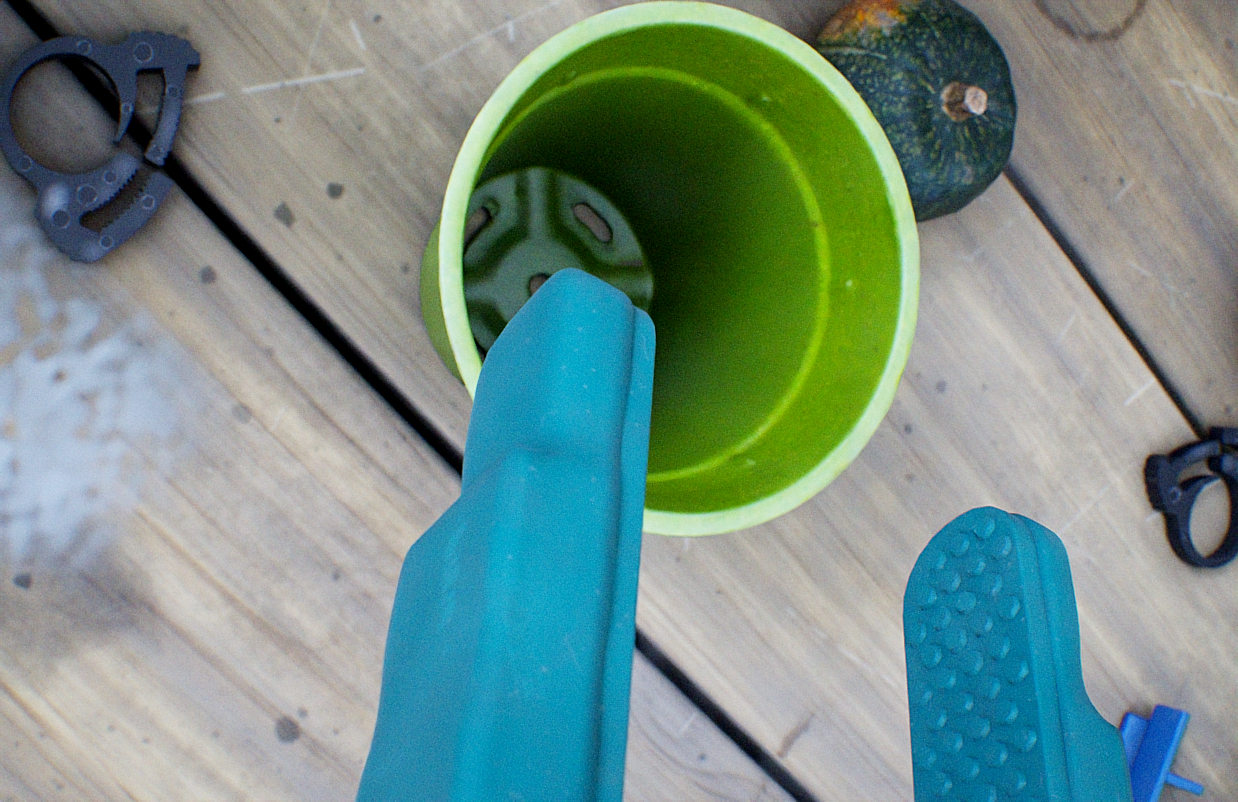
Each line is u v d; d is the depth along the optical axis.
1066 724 0.141
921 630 0.163
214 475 0.374
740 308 0.380
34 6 0.359
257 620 0.377
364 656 0.389
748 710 0.435
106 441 0.363
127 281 0.366
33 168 0.348
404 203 0.396
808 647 0.444
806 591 0.444
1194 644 0.511
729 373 0.372
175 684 0.368
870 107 0.405
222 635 0.373
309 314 0.407
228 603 0.374
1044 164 0.485
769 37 0.317
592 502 0.119
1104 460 0.493
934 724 0.153
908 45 0.405
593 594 0.113
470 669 0.104
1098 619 0.492
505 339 0.144
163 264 0.369
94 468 0.361
